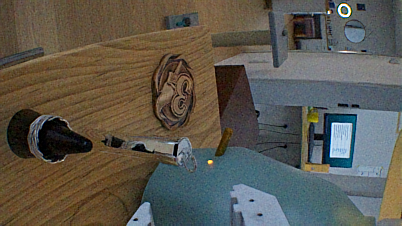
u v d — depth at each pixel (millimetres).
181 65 282
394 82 1184
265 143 2953
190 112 304
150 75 246
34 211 148
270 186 199
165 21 1602
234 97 1091
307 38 5564
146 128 246
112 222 211
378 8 4698
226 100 1046
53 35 958
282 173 210
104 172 204
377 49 5057
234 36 1591
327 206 182
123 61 214
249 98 1254
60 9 966
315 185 199
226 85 1116
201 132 336
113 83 207
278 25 1419
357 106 1200
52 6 929
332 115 2271
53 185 162
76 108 178
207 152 243
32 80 145
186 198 207
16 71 135
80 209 182
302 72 1574
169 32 266
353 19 5115
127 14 1316
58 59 161
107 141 161
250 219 90
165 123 263
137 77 231
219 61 2289
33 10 855
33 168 149
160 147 140
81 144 113
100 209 200
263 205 97
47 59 153
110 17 1218
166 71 261
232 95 1072
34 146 119
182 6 1750
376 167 2399
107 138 161
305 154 2047
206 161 227
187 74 294
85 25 1095
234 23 2551
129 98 224
